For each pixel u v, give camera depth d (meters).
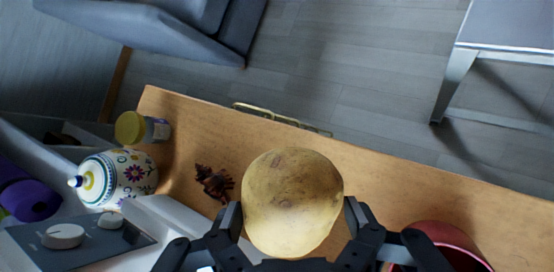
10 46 1.315
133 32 1.084
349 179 0.355
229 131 0.450
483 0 0.316
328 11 1.191
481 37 0.313
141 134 0.444
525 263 0.268
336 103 1.132
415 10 1.029
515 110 0.861
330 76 1.156
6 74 1.339
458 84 0.473
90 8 0.964
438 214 0.306
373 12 1.101
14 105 1.408
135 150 0.490
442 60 0.970
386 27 1.071
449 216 0.301
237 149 0.439
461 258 0.289
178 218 0.404
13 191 0.740
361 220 0.158
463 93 0.931
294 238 0.175
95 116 1.770
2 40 1.284
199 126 0.481
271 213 0.165
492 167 0.873
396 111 1.023
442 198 0.306
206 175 0.421
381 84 1.058
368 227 0.150
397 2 1.062
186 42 0.992
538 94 0.840
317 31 1.205
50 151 0.875
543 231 0.264
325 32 1.187
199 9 0.971
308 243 0.183
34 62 1.412
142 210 0.402
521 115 0.853
